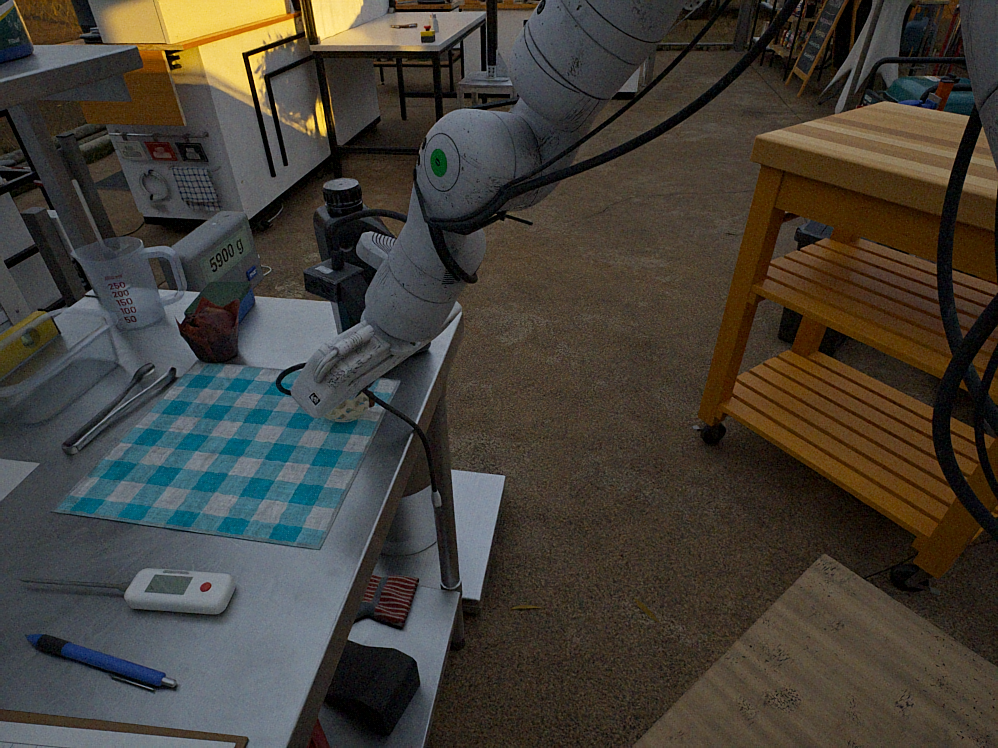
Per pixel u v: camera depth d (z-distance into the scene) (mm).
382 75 6267
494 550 1564
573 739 1197
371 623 1146
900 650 492
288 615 490
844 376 1815
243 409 702
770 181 1350
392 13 4616
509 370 2197
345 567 525
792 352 1916
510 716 1234
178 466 628
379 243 561
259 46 3085
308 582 514
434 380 742
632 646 1347
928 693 465
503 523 1634
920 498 1424
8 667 460
